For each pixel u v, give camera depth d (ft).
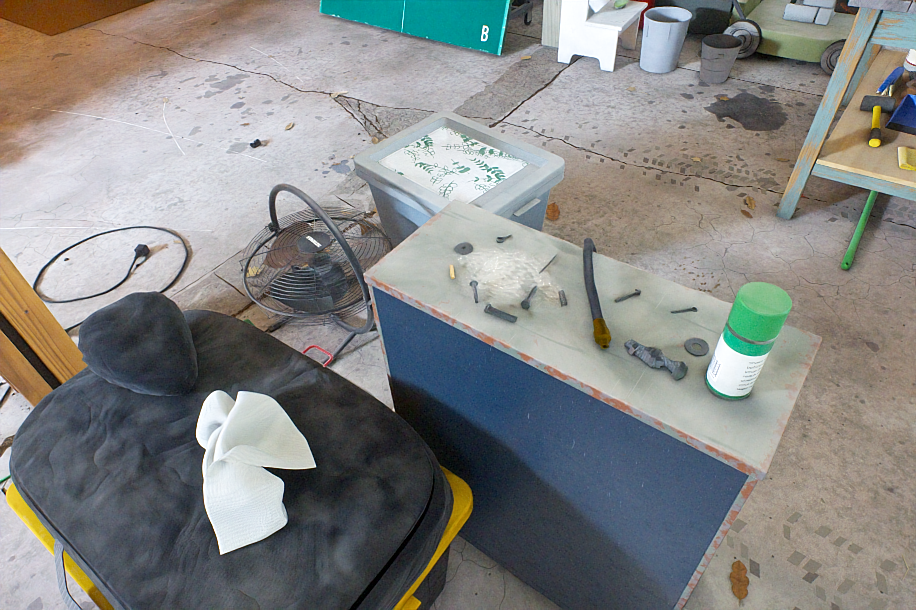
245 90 11.116
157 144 9.786
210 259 7.551
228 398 3.423
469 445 3.681
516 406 3.063
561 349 2.737
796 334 2.729
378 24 12.901
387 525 2.976
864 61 9.003
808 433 5.320
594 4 11.377
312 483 3.153
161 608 2.758
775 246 7.156
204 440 3.290
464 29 11.753
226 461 2.947
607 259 3.172
